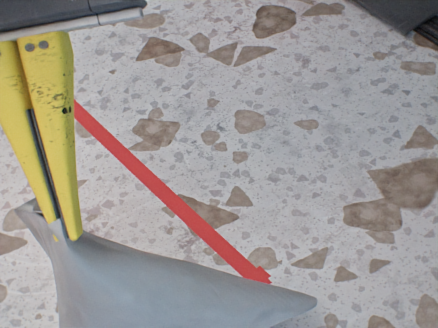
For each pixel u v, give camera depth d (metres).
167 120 0.627
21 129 0.316
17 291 0.556
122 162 0.609
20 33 0.314
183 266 0.397
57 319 0.541
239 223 0.570
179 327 0.394
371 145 0.595
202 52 0.662
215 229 0.569
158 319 0.379
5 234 0.583
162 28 0.682
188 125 0.622
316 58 0.647
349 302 0.528
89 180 0.603
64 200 0.324
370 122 0.607
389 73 0.632
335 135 0.604
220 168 0.597
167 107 0.634
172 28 0.681
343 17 0.670
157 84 0.648
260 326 0.441
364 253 0.547
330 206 0.570
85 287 0.347
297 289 0.537
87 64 0.668
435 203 0.563
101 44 0.679
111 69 0.662
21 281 0.560
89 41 0.682
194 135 0.616
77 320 0.375
